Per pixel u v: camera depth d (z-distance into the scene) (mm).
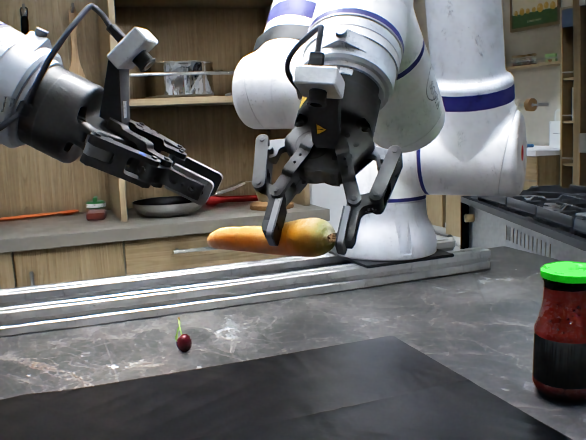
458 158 1157
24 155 2238
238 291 1140
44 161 2265
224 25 2429
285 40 823
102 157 513
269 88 807
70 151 559
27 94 534
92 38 2268
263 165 599
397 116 762
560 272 683
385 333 968
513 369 806
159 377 828
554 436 626
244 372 837
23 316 1015
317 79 530
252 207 2225
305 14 837
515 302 1092
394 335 958
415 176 1209
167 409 733
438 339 931
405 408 713
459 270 1303
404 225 1244
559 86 5287
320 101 538
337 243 548
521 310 1046
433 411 702
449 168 1170
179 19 2367
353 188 569
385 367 834
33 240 1859
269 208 581
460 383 771
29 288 1151
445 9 1075
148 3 2250
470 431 651
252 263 1298
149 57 553
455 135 1142
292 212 2135
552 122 5184
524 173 1215
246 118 845
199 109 2437
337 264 1347
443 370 814
